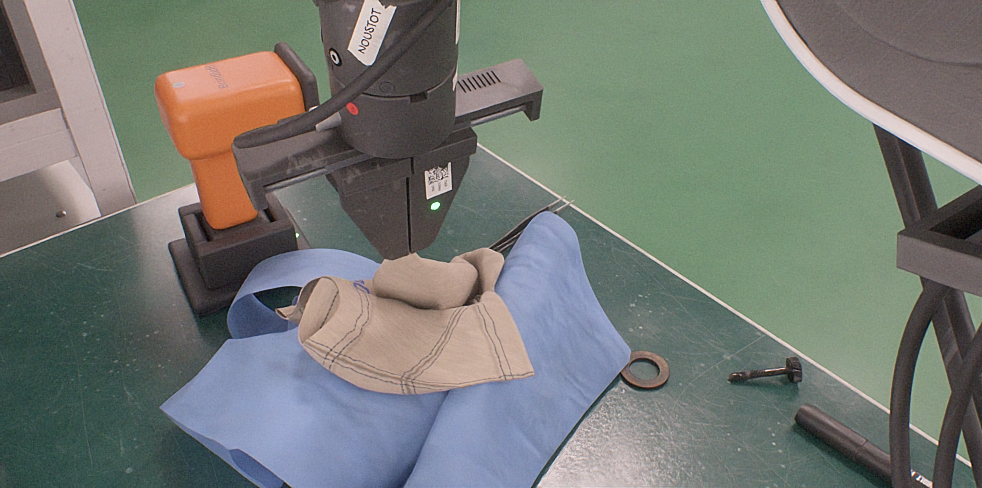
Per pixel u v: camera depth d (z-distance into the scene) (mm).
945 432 216
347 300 487
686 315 614
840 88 91
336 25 322
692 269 1821
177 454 511
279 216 625
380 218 421
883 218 1977
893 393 253
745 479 500
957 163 82
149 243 678
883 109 87
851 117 2364
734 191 2063
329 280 505
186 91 543
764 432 528
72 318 607
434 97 354
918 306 238
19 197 844
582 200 2027
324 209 717
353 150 374
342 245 678
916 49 80
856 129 2310
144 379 560
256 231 610
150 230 692
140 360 574
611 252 673
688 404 546
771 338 596
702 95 2463
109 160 760
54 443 517
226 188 591
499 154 2192
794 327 1677
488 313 485
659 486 495
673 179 2104
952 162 82
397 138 362
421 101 350
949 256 84
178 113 530
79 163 1491
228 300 609
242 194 601
